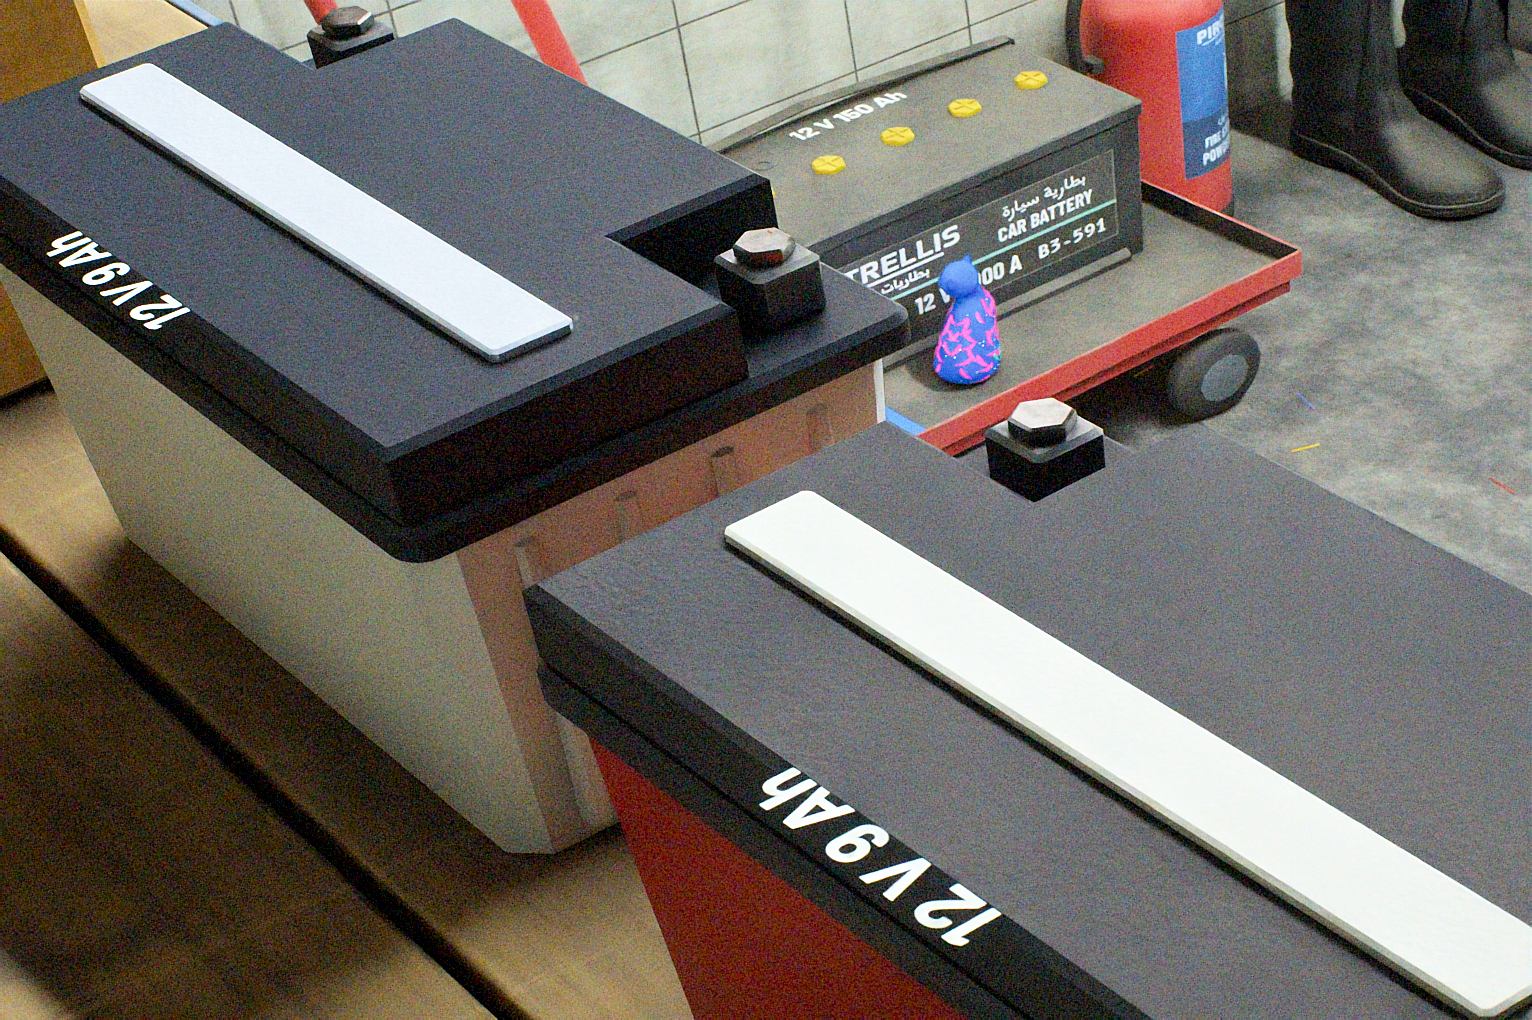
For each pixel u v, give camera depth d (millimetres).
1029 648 383
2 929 511
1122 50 3380
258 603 547
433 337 464
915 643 386
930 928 363
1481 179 3508
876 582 397
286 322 472
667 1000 480
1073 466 431
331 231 489
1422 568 390
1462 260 3459
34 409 644
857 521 409
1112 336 3128
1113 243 3224
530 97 524
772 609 399
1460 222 3525
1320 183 3632
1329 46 3533
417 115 523
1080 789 364
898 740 375
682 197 490
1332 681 374
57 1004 495
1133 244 3243
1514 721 365
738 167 496
